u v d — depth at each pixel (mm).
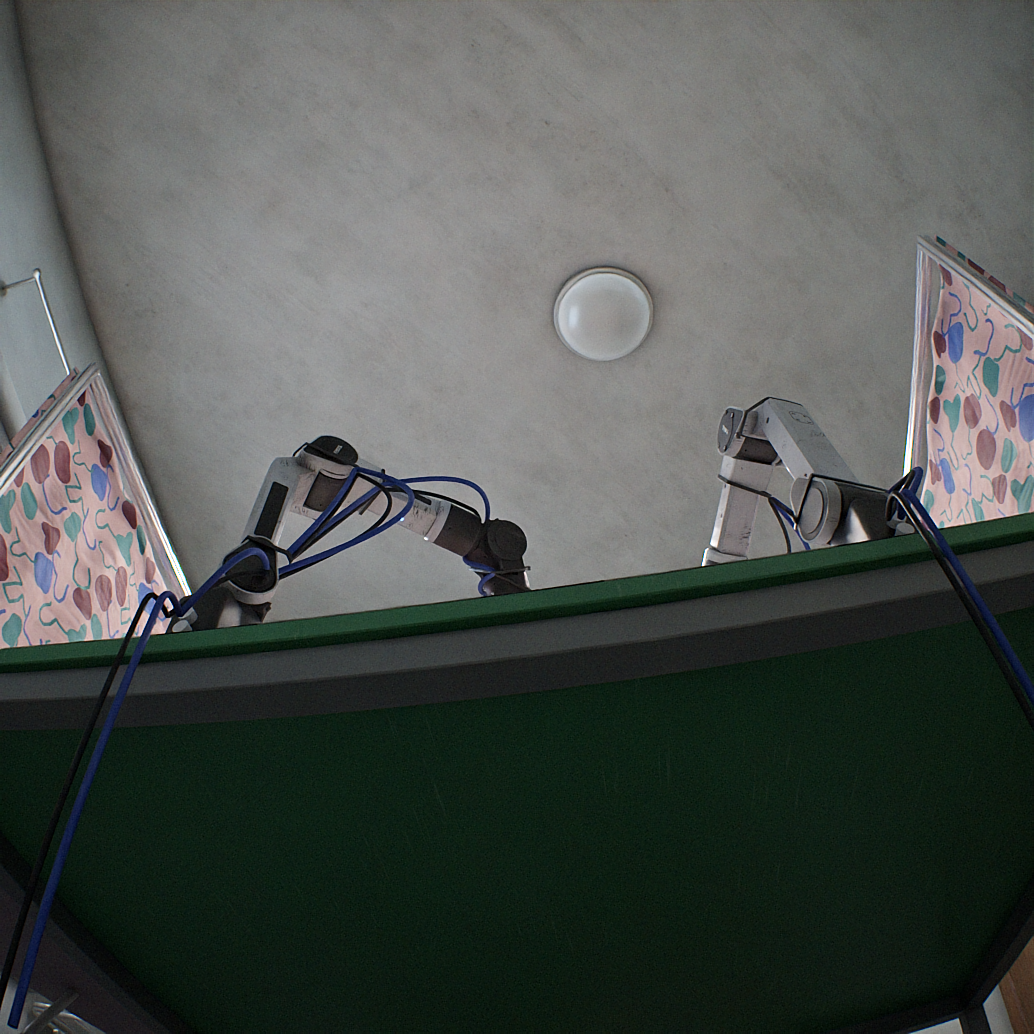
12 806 828
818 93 2205
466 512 1160
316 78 2201
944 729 752
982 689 723
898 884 912
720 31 2121
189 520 3009
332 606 3220
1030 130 2199
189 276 2516
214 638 690
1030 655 702
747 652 634
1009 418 1086
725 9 2084
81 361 2502
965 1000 1139
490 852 836
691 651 632
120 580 1413
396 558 3098
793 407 992
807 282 2532
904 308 2567
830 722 737
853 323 2602
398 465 2890
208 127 2265
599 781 773
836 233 2441
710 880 876
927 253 1207
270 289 2548
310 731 736
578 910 903
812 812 813
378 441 2840
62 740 756
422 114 2268
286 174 2354
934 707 733
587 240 2474
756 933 954
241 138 2289
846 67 2154
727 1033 1153
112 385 2705
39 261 2257
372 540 3055
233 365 2684
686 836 826
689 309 2590
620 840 827
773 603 632
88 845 859
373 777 769
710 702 718
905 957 1044
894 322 2595
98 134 2250
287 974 1012
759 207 2407
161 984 1067
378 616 682
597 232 2461
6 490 1102
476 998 1039
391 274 2530
